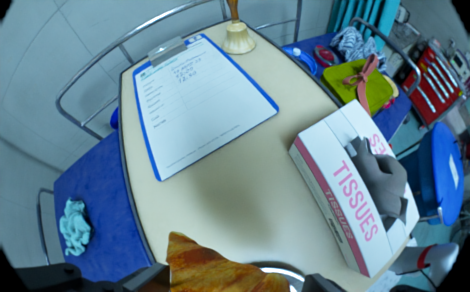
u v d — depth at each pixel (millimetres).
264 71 296
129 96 327
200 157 233
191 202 210
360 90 275
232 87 282
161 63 353
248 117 251
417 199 297
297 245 165
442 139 220
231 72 299
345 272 128
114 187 422
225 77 295
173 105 284
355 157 155
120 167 453
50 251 266
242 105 262
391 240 91
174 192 219
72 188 440
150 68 353
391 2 280
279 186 204
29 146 373
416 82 341
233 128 246
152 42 514
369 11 439
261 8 587
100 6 280
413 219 89
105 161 471
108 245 333
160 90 308
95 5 265
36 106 320
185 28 536
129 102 317
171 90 302
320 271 140
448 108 463
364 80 273
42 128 405
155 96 303
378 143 146
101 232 354
